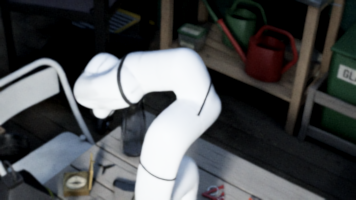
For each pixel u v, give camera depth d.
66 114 2.939
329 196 2.508
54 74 1.998
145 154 1.006
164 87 1.037
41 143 2.738
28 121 2.876
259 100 3.112
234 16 3.167
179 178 1.133
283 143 2.812
